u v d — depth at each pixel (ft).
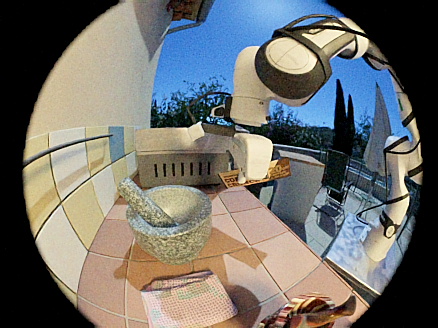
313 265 0.647
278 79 0.365
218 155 1.859
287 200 5.202
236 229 1.149
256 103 0.683
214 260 0.794
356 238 0.708
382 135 1.793
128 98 1.498
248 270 0.711
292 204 5.145
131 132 1.854
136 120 2.110
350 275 0.359
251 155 0.650
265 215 1.378
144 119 2.682
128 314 0.198
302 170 4.606
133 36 0.690
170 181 1.747
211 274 0.649
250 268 0.728
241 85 0.670
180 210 1.009
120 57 0.745
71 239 0.303
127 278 0.467
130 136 1.826
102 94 0.749
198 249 0.652
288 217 5.375
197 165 1.806
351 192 8.454
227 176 1.078
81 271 0.243
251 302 0.459
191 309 0.359
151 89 2.803
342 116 19.533
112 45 0.428
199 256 0.818
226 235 1.065
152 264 0.654
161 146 1.548
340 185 5.085
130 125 1.828
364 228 0.780
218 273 0.685
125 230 0.886
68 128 0.372
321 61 0.228
